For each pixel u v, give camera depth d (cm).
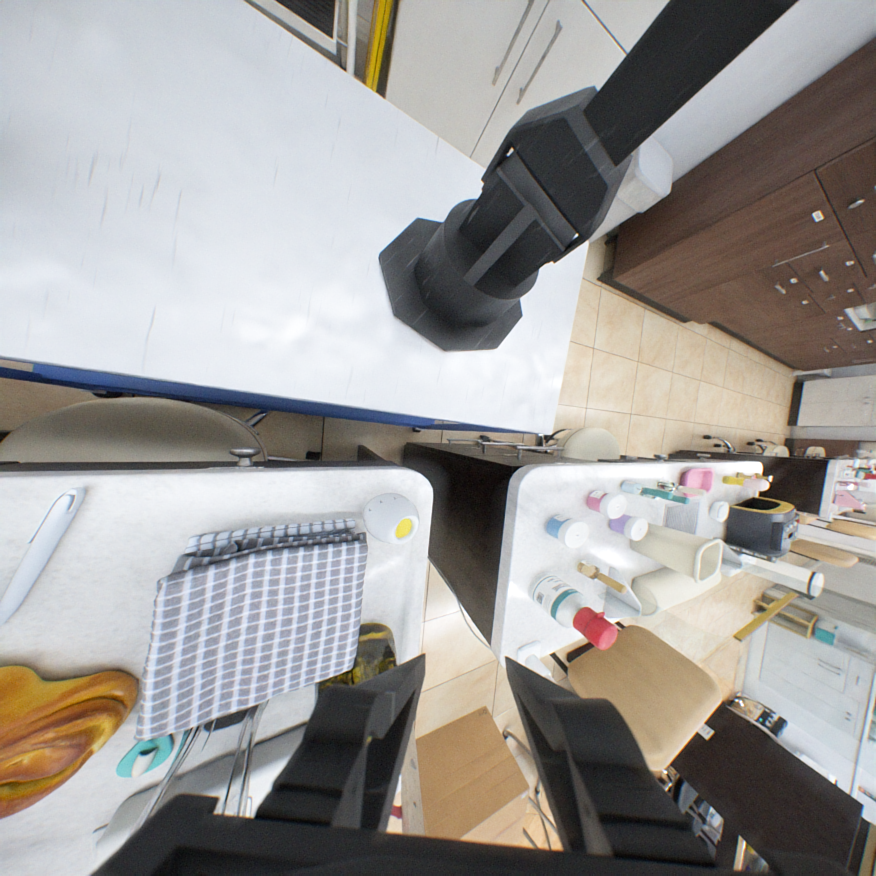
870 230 101.7
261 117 22.0
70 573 18.4
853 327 199.9
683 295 152.9
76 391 66.6
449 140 84.2
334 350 26.1
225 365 22.4
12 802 15.2
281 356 24.2
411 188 28.1
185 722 16.4
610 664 72.9
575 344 147.4
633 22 58.5
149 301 20.1
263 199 22.6
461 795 105.3
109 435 38.2
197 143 20.4
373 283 27.2
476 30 60.9
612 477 46.7
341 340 26.3
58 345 18.3
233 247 22.0
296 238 23.9
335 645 20.4
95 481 18.5
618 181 15.9
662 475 54.7
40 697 16.9
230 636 17.4
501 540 41.3
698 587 55.5
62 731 16.5
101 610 19.2
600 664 72.8
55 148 17.4
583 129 13.8
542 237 20.0
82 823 19.8
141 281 19.8
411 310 28.4
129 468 23.5
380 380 28.5
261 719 24.7
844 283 134.5
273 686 18.7
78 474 18.6
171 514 20.5
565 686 173.3
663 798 5.4
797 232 104.4
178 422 41.8
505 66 66.6
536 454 68.5
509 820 105.4
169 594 15.0
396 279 27.4
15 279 17.2
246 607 18.1
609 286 155.7
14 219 17.0
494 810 101.9
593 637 30.4
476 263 21.8
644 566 54.8
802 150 84.1
